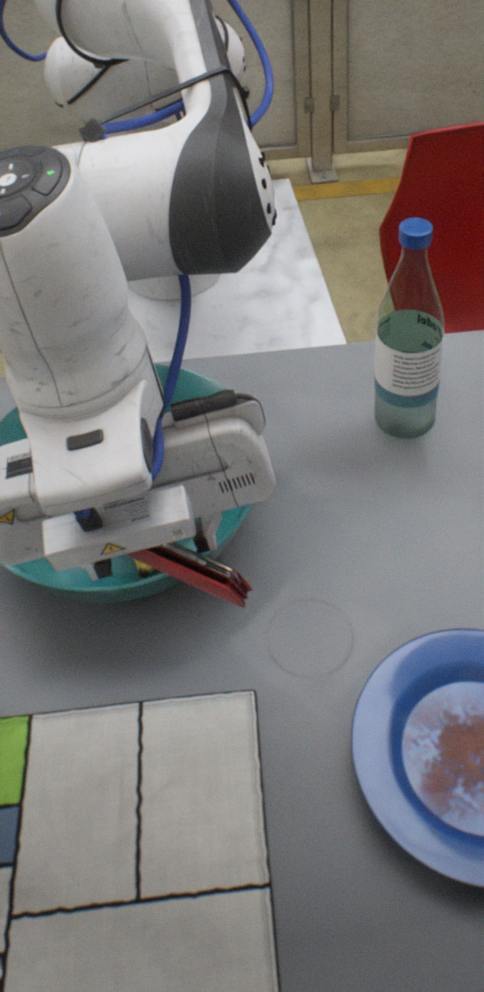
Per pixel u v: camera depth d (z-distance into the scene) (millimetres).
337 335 1287
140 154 582
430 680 780
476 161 1448
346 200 2741
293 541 911
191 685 798
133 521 571
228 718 773
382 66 2692
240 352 1267
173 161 574
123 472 529
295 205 1552
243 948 644
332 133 2811
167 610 857
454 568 879
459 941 642
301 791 725
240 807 717
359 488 960
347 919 655
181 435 617
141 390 564
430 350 935
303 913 660
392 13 2599
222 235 572
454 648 795
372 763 722
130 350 561
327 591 865
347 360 1115
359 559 892
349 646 820
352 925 652
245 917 658
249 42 2610
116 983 630
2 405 1079
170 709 781
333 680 796
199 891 673
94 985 630
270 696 787
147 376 578
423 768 730
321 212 2696
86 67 1160
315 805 717
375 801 699
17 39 2541
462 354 1114
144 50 713
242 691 791
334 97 2713
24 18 2508
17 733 771
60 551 566
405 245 880
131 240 580
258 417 630
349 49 2651
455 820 699
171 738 761
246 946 644
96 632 842
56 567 578
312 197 2760
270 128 2777
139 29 693
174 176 569
